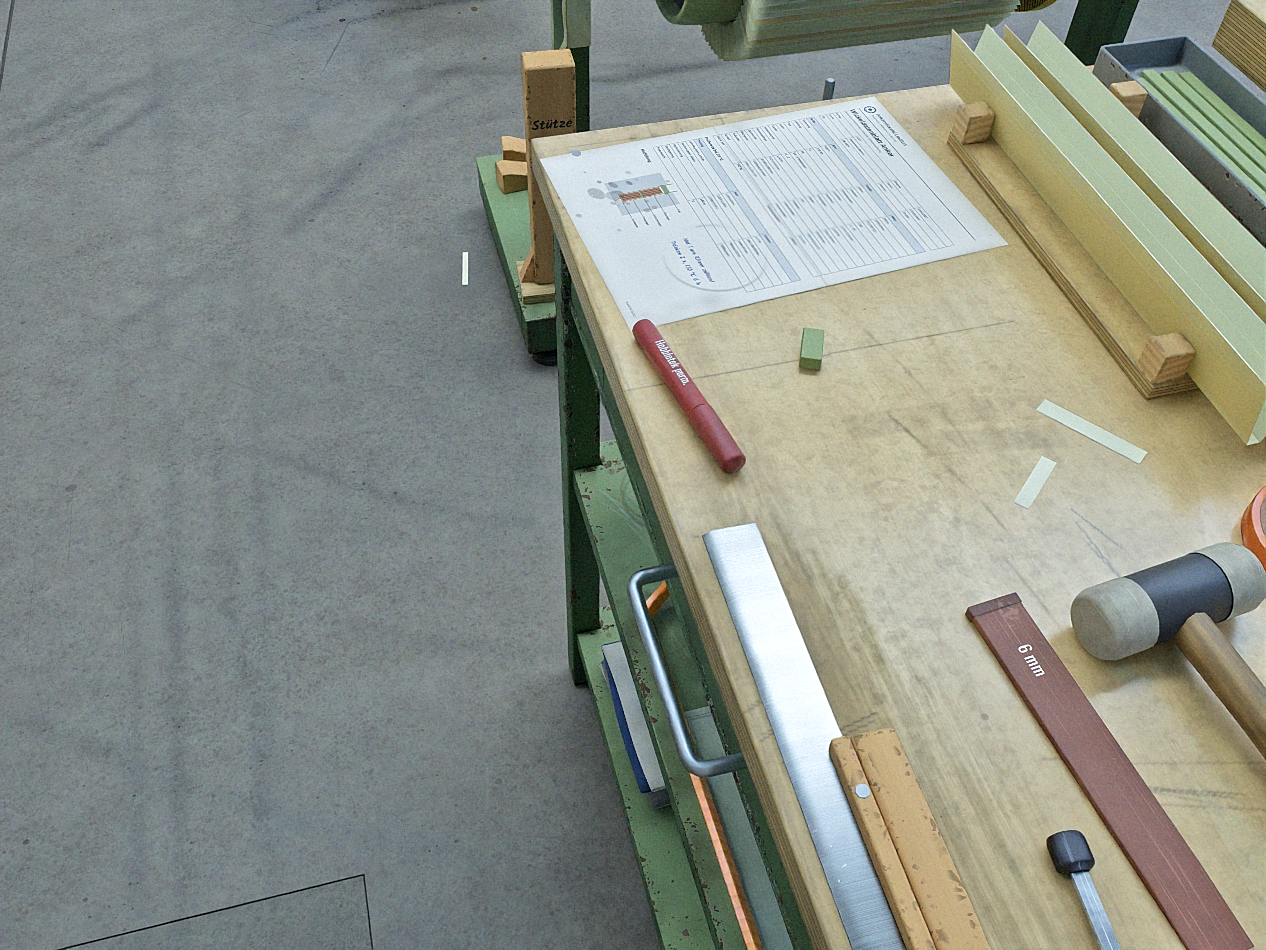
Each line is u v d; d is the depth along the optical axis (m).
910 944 0.496
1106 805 0.549
